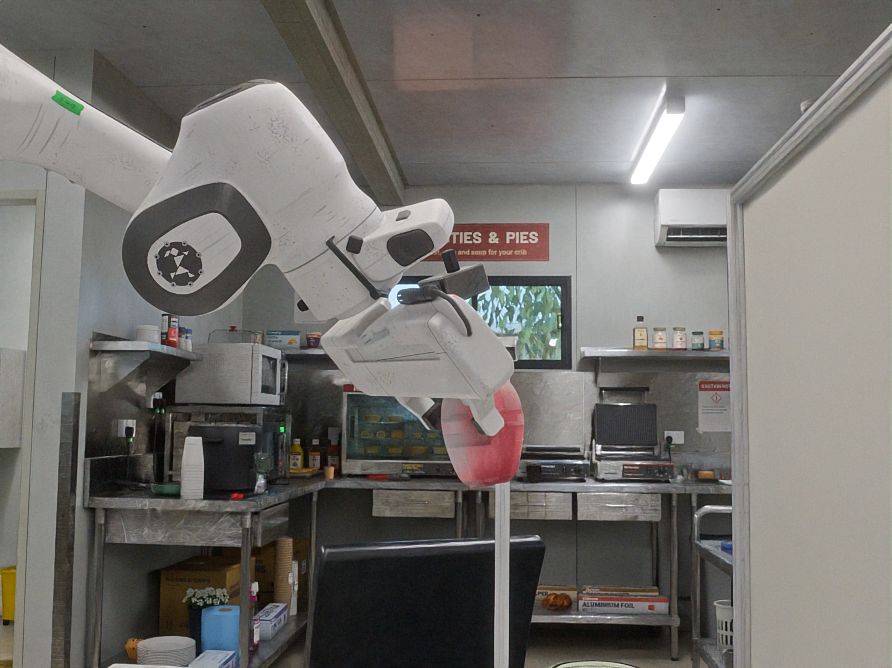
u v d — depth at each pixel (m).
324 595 1.479
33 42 3.422
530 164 5.025
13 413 5.417
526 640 1.664
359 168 4.680
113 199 0.718
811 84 3.771
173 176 0.612
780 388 1.106
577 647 4.714
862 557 0.844
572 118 4.255
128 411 3.824
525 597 1.641
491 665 1.644
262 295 5.485
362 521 5.302
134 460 3.831
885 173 0.797
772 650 1.123
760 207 1.195
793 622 1.043
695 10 3.112
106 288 3.614
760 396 1.192
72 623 3.320
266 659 3.597
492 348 0.620
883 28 3.213
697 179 5.277
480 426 0.680
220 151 0.600
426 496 4.586
